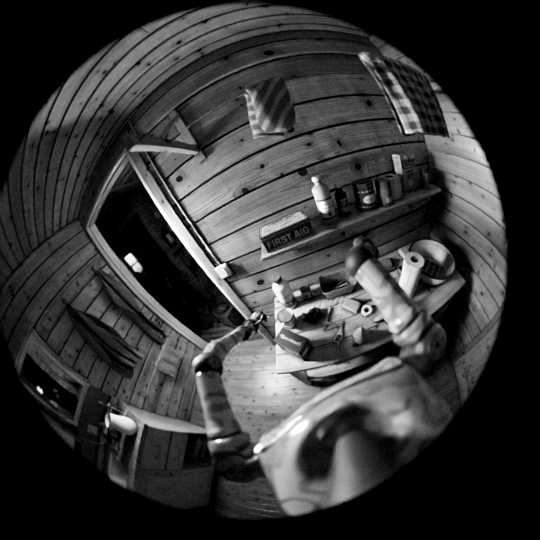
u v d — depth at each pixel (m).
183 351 1.411
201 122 0.432
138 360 0.901
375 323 0.479
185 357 1.393
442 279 0.266
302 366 0.528
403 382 0.069
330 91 0.280
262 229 0.637
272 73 0.268
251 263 0.828
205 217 0.698
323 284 0.800
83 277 0.695
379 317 0.463
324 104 0.332
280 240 0.567
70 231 0.621
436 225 0.434
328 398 0.123
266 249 0.593
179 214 0.692
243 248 0.778
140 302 1.193
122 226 1.929
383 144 0.362
